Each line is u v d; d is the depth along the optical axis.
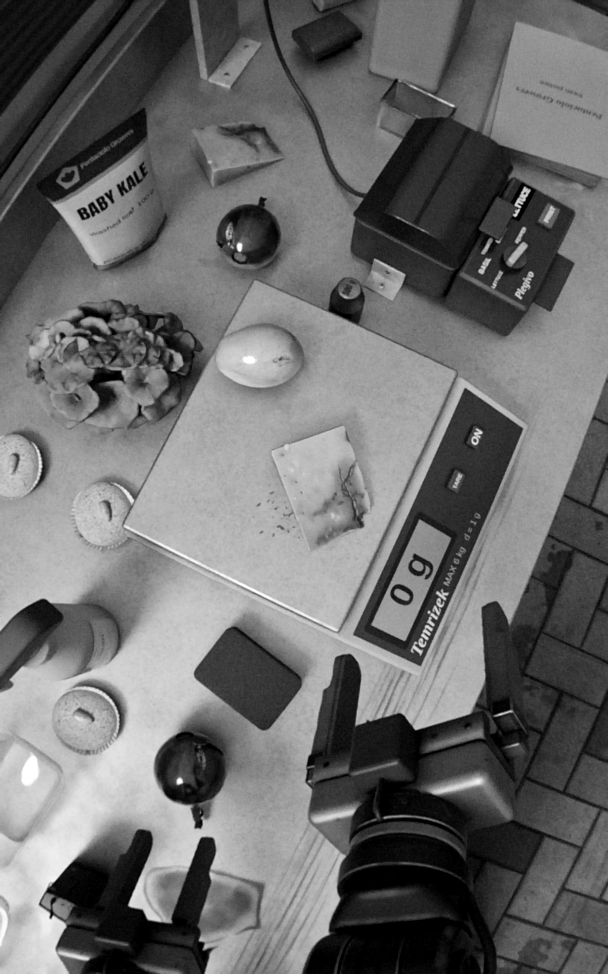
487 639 0.441
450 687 0.726
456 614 0.741
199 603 0.733
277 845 0.689
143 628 0.726
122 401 0.691
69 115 0.728
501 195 0.746
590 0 2.021
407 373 0.686
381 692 0.723
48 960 0.650
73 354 0.656
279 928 0.671
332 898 0.679
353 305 0.749
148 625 0.727
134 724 0.707
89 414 0.670
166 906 0.670
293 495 0.639
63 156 0.752
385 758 0.359
